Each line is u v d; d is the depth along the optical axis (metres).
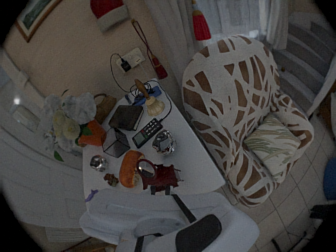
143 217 0.085
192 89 0.498
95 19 0.301
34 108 0.791
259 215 0.536
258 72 0.437
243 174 0.430
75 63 0.403
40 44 0.192
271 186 0.376
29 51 0.157
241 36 0.425
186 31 0.419
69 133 0.289
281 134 0.486
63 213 0.425
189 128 0.358
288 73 0.785
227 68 0.413
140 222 0.080
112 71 0.553
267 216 0.485
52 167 0.676
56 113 0.264
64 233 0.314
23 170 0.272
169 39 0.441
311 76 0.471
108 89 0.618
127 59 0.509
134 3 0.323
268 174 0.458
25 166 0.318
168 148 0.293
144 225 0.080
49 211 0.300
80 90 0.521
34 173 0.395
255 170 0.431
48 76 0.337
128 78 0.631
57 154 0.258
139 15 0.385
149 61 0.610
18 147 0.305
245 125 0.603
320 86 0.390
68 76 0.423
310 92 0.544
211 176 0.255
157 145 0.345
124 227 0.070
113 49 0.466
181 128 0.368
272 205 0.527
